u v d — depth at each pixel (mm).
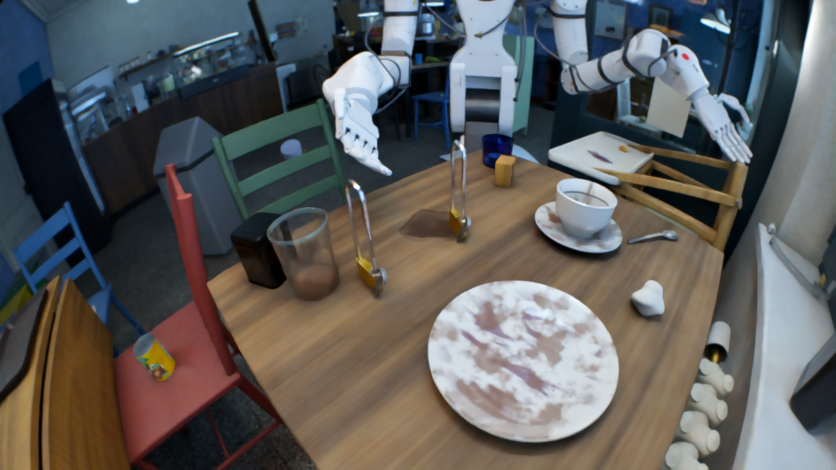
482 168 665
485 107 888
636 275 426
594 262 445
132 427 547
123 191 2419
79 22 1324
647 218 542
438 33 3768
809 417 200
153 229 2162
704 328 356
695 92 475
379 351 346
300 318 380
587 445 269
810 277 396
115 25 1909
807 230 414
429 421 292
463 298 372
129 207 2574
